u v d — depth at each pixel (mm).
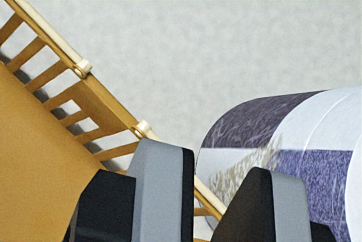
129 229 110
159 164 114
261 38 430
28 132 395
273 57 432
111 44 410
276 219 114
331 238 121
